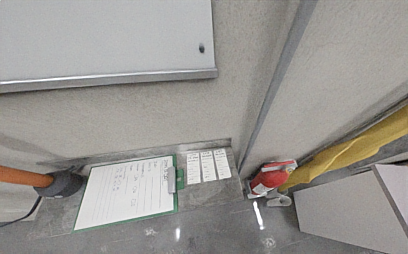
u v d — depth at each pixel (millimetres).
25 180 234
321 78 224
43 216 277
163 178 325
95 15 108
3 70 128
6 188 376
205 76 173
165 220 1256
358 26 159
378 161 1351
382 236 607
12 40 111
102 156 315
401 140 1131
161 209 291
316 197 1068
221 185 329
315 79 224
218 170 347
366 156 545
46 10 100
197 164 353
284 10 133
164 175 329
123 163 339
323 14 142
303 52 177
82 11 105
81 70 142
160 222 1246
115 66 145
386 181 616
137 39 128
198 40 138
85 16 107
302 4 117
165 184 318
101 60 137
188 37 134
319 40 166
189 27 127
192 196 313
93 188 305
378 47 189
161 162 346
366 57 201
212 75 173
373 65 217
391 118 386
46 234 262
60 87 151
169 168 327
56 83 147
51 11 101
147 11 112
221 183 332
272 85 194
